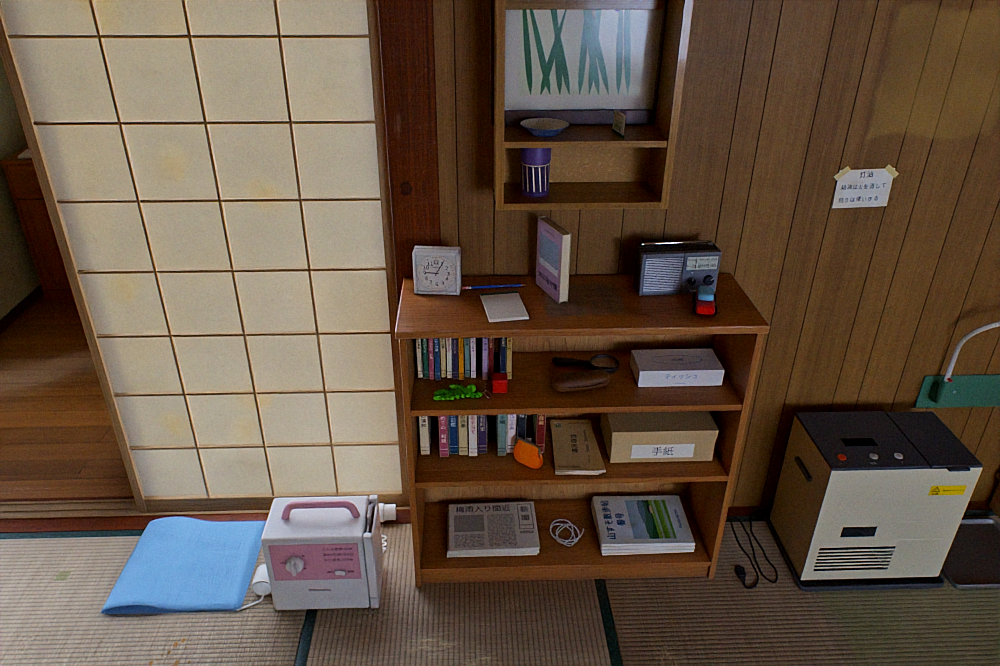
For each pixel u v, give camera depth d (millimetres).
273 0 1752
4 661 2002
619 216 2010
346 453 2423
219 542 2369
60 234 2008
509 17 1743
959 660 2016
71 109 1867
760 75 1843
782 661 2011
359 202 2013
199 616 2132
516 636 2077
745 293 1982
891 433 2161
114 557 2325
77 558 2320
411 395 1949
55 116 1874
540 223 1930
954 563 2313
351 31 1803
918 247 2088
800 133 1918
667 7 1734
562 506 2431
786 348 2234
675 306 1914
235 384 2279
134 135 1904
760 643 2061
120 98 1859
